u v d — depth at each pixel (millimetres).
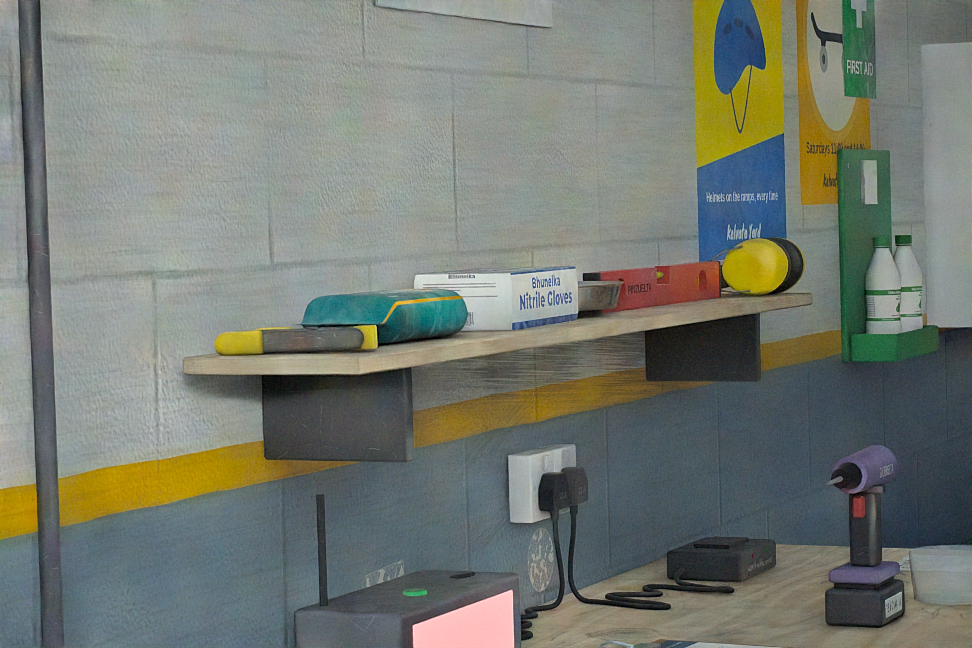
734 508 3966
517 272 2809
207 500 2543
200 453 2531
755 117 4067
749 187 4038
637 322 3038
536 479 3175
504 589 2617
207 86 2548
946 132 4952
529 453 3183
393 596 2517
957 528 5195
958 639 2912
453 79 3062
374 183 2874
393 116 2918
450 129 3053
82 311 2345
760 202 4086
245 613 2609
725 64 3939
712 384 3879
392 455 2557
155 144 2460
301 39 2723
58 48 2313
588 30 3444
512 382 3212
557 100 3347
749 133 4040
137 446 2428
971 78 4925
